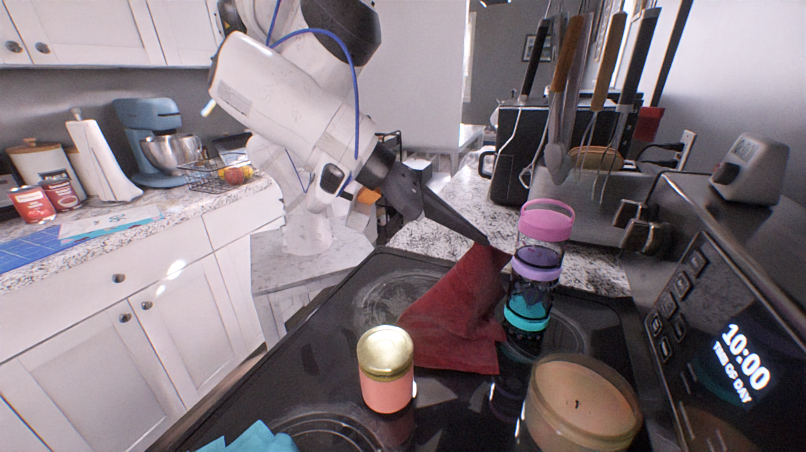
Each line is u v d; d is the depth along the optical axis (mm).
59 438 880
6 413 776
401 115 2486
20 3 861
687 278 322
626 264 510
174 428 1282
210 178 1395
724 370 242
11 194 940
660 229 394
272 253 1015
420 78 2301
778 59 467
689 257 331
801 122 402
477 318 510
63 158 1114
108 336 952
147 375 1068
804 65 415
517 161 927
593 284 629
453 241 807
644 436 367
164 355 1109
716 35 675
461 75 2171
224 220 1234
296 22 345
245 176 1287
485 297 500
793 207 341
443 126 2376
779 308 214
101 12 1019
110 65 1071
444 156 5335
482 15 4559
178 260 1097
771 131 454
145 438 1098
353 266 933
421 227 886
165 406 1145
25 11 872
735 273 259
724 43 635
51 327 825
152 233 976
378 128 2624
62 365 865
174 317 1127
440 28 2106
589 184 697
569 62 526
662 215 429
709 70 677
